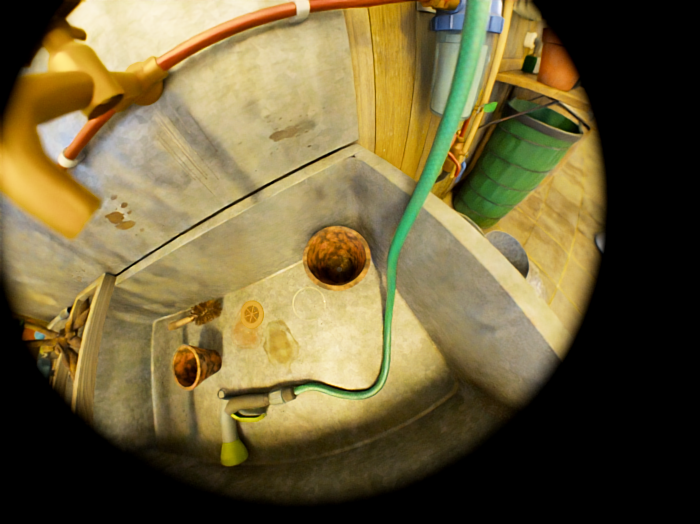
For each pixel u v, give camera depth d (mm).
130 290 254
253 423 173
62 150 75
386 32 154
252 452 123
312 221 326
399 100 253
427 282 184
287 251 369
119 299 258
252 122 182
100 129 100
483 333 90
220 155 194
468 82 65
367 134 285
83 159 104
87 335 114
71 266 163
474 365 99
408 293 253
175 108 133
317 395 202
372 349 239
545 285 307
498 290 75
